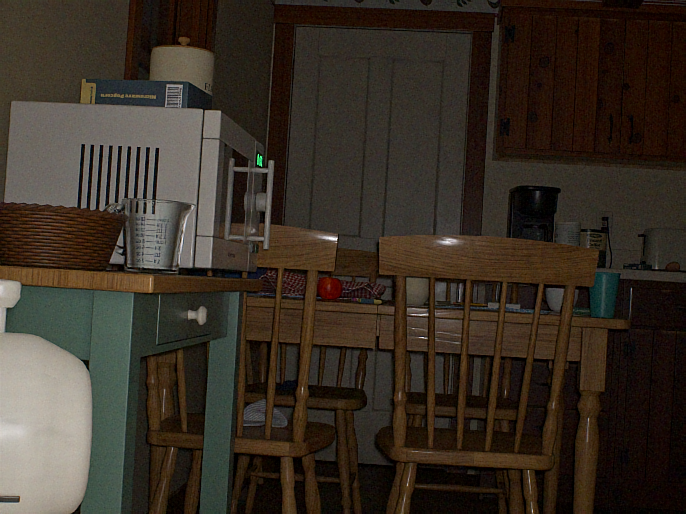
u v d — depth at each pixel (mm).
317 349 4984
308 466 2748
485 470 4296
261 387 3611
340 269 3861
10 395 637
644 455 4230
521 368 4279
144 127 1885
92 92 2004
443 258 2416
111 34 2617
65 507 665
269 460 4547
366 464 4991
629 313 4271
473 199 4915
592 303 2735
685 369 4229
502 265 2412
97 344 1470
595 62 4586
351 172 4997
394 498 2781
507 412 3387
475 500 4286
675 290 4241
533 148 4595
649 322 4245
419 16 4958
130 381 1474
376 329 2781
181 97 1976
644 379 4240
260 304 2721
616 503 4325
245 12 4318
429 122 4976
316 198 5006
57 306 1496
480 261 2412
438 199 4950
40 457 637
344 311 2704
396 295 2448
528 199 4587
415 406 3398
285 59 5003
